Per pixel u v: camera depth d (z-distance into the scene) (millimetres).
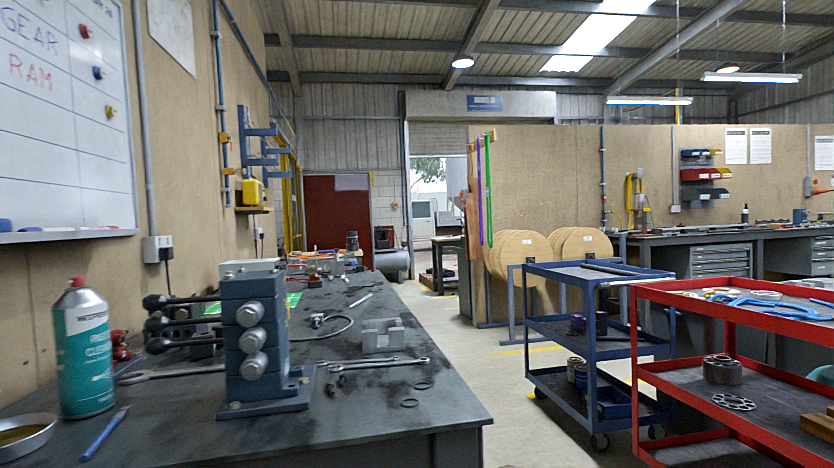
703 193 4496
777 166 4861
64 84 857
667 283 1732
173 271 1387
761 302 1432
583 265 2528
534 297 4300
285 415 590
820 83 7298
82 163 903
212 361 842
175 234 1420
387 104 7568
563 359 3231
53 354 802
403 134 7671
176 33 1517
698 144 4645
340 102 7432
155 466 480
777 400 1439
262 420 578
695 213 4677
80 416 604
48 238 674
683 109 8569
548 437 2123
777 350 1743
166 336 1002
